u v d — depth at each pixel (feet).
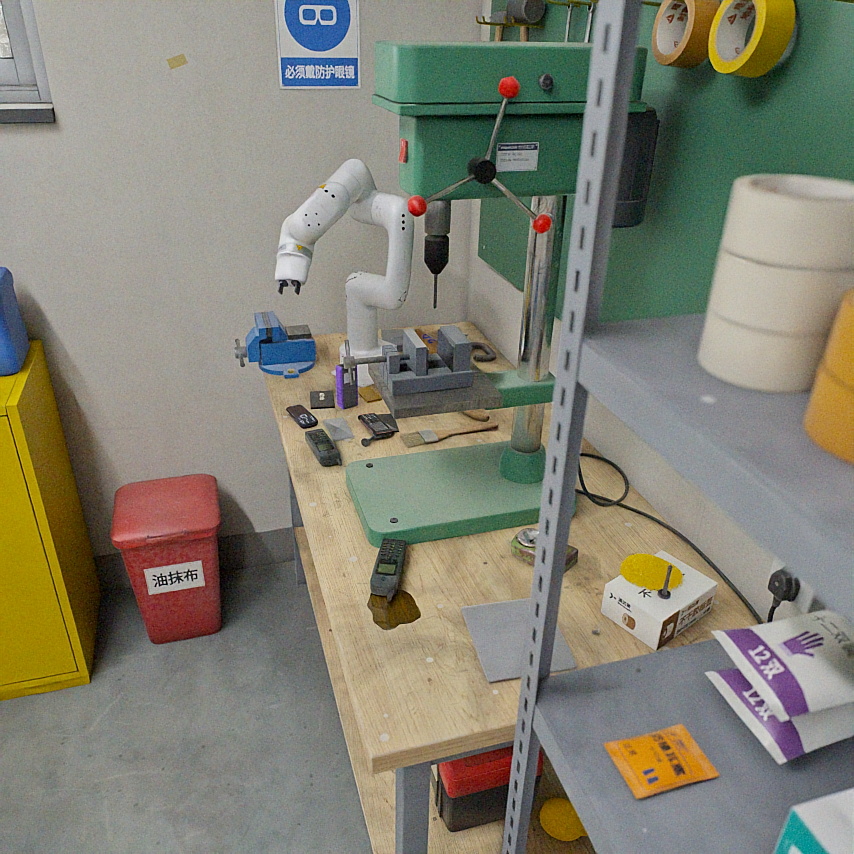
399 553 4.317
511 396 4.605
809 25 3.174
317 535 4.615
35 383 6.483
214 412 7.777
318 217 5.324
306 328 6.779
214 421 7.823
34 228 6.505
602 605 4.028
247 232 7.031
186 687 7.224
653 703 2.933
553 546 2.564
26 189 6.350
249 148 6.698
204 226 6.897
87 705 7.015
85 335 7.046
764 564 4.007
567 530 2.709
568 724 2.838
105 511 7.946
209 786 6.303
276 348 6.619
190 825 5.997
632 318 4.762
